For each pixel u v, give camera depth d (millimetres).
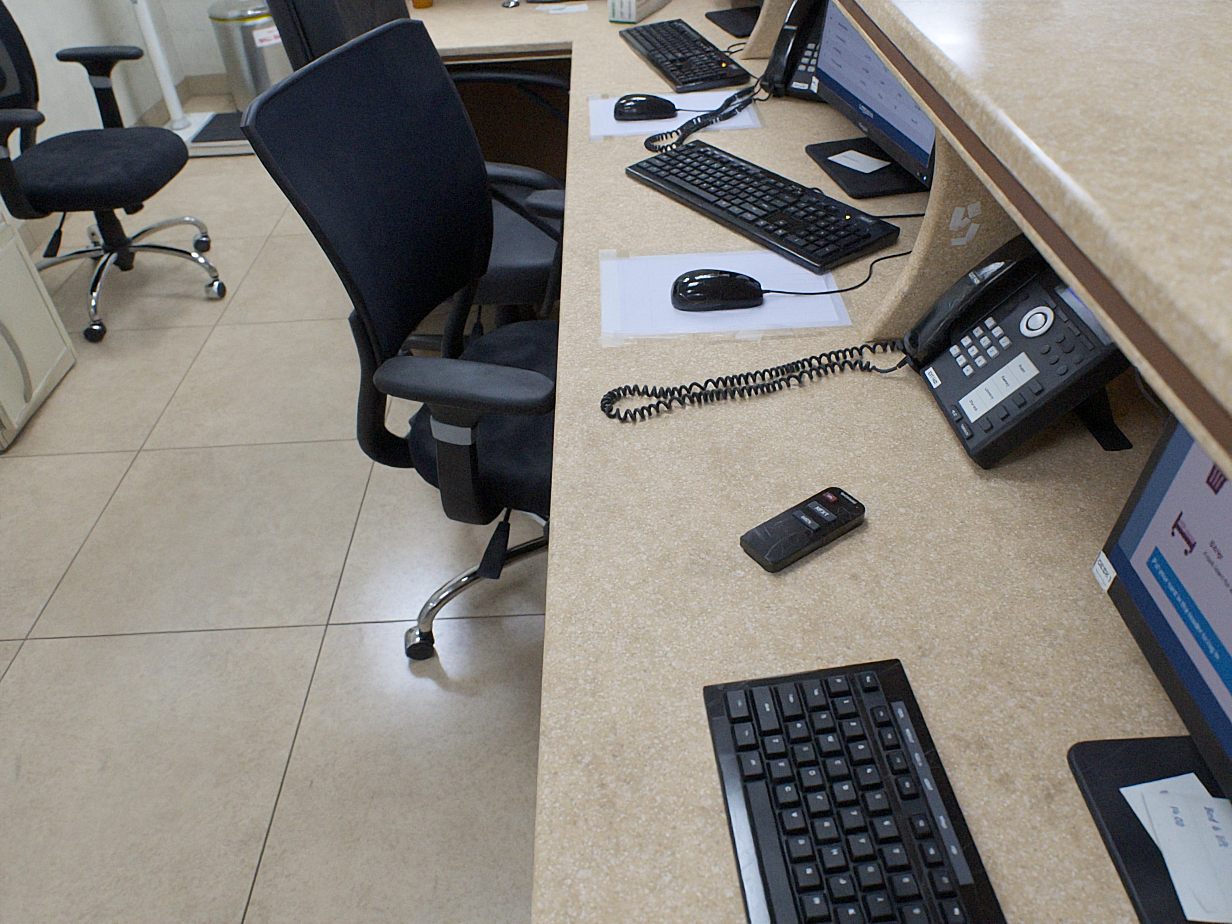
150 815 1525
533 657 1742
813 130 1640
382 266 1389
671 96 1817
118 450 2311
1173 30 660
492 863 1433
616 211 1416
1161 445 635
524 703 1662
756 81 1864
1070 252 472
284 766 1585
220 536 2046
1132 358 418
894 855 587
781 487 903
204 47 4397
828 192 1433
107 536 2064
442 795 1528
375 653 1767
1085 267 457
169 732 1650
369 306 1315
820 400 1011
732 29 2124
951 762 664
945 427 964
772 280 1224
